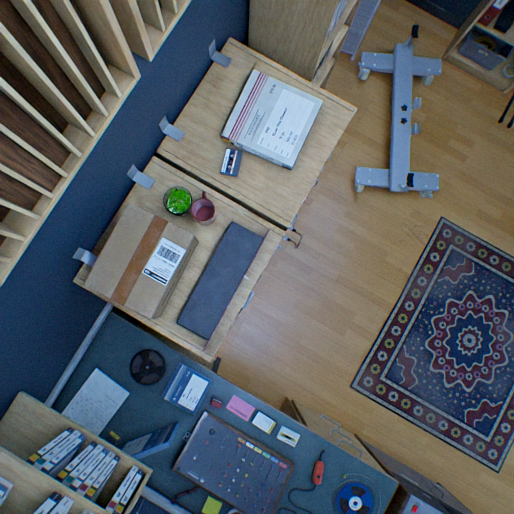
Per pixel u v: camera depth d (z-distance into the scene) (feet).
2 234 2.337
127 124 3.707
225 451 5.865
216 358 8.560
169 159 4.497
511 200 9.386
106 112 2.653
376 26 9.789
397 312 8.970
